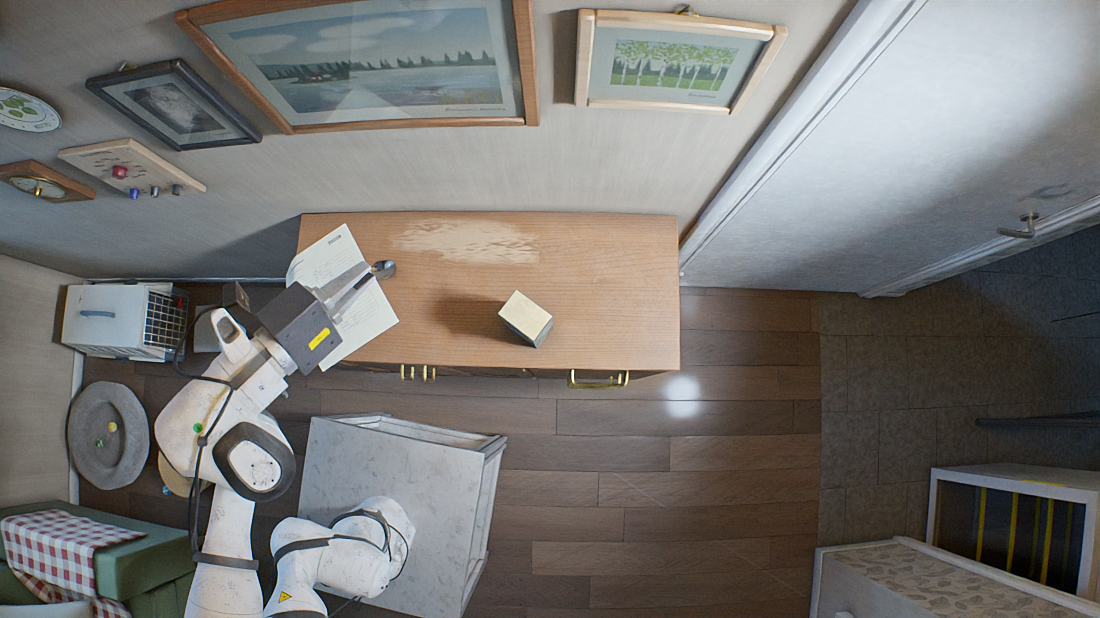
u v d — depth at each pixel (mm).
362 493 1309
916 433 1912
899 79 608
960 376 1943
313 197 1126
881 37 516
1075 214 922
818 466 1899
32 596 1308
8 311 1544
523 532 1876
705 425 1929
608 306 1187
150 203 1107
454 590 1270
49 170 847
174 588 1541
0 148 728
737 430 1925
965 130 704
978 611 1062
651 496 1892
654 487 1897
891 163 860
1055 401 1915
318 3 494
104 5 448
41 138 723
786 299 1997
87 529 1440
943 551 1579
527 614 1828
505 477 1907
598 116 787
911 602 1216
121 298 1714
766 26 535
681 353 1970
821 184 988
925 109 668
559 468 1911
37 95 591
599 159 940
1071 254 2023
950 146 763
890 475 1889
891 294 1952
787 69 625
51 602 1352
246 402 580
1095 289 1995
